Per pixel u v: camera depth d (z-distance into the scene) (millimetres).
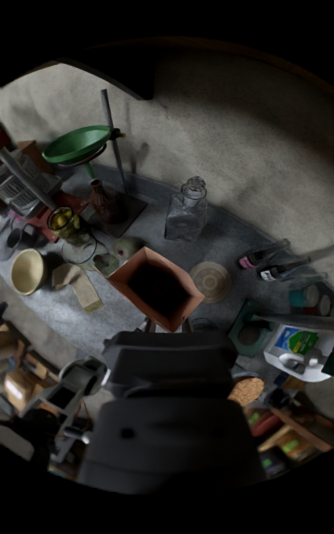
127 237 391
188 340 116
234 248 466
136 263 230
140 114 188
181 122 188
